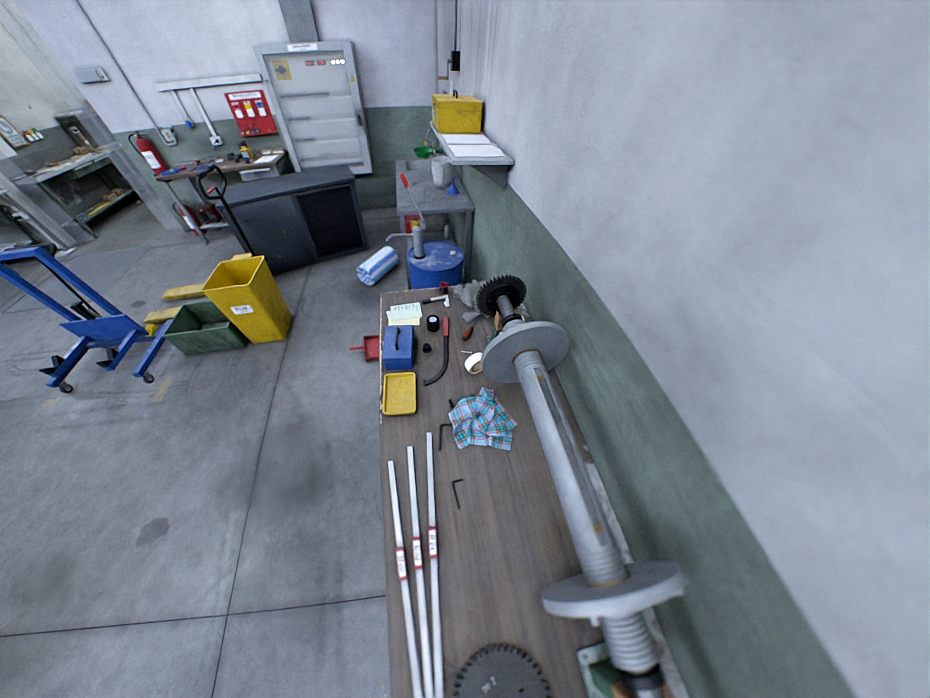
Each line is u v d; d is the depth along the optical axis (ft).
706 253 1.366
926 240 0.651
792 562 1.058
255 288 6.033
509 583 2.091
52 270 5.335
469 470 2.693
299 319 8.017
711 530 1.467
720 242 1.281
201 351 7.025
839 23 0.728
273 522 4.679
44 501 4.501
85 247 10.960
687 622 1.637
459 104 4.462
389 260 9.182
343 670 3.468
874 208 0.744
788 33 0.855
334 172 8.567
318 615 3.869
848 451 0.872
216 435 5.657
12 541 4.032
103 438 5.414
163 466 5.143
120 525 4.390
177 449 5.393
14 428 5.394
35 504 4.451
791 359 1.039
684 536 1.664
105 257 10.365
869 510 0.817
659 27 1.344
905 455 0.730
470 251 7.634
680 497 1.692
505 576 2.123
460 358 3.562
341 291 8.855
